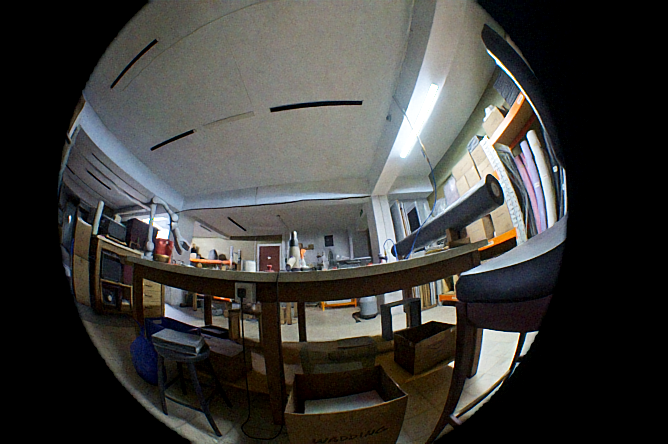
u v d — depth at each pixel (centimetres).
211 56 115.3
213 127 205.9
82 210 86.6
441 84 114.5
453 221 74.1
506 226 102.8
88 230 76.8
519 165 92.0
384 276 67.8
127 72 75.3
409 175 347.5
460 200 68.4
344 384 51.0
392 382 38.3
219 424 27.1
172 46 85.1
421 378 60.5
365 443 17.6
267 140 245.7
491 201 46.3
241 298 61.5
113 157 151.1
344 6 84.3
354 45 122.7
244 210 375.1
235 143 242.4
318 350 111.7
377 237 311.6
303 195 348.6
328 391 49.6
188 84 135.9
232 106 181.6
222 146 243.6
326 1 80.5
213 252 554.0
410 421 26.4
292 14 92.2
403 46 114.2
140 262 70.3
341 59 138.8
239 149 255.8
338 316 318.2
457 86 139.4
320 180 357.9
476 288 21.4
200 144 230.0
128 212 363.2
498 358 28.4
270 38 113.0
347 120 218.8
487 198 48.0
